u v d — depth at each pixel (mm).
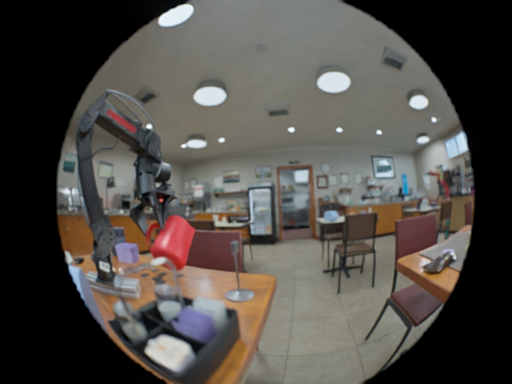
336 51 1244
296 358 642
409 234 623
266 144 4633
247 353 150
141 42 617
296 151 4926
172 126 2958
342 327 888
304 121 3273
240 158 5214
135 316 104
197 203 4996
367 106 2372
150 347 77
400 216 3527
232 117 3012
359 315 976
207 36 1004
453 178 1731
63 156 736
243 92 2238
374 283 1468
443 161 2346
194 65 1451
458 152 1444
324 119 3128
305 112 2896
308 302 1412
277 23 913
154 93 1704
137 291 243
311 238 4881
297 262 2778
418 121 2242
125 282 241
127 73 1023
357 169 4572
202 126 3223
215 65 1544
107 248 219
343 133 3756
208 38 1041
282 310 1315
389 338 502
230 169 5251
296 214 7793
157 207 322
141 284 310
